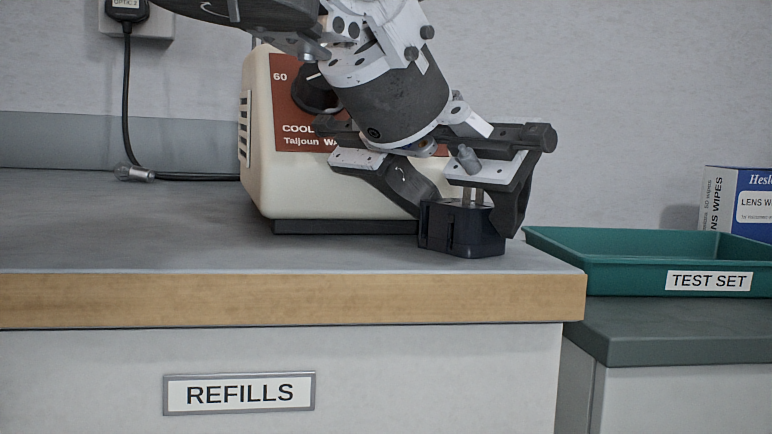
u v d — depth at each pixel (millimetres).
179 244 437
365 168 435
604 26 1007
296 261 404
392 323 398
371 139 394
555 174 1026
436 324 424
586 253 870
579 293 416
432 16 956
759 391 604
